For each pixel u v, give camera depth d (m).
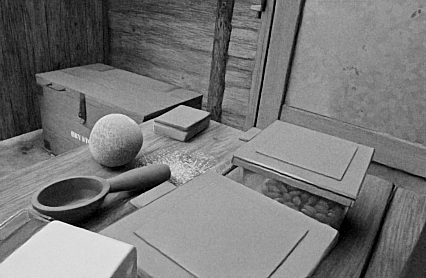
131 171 0.406
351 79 0.546
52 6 1.989
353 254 0.358
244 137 0.382
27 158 2.084
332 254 0.355
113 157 0.435
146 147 0.527
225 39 1.934
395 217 0.426
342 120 0.575
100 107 1.672
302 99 0.603
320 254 0.225
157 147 0.531
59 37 2.092
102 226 0.359
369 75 0.529
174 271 0.200
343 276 0.329
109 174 0.449
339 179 0.314
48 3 1.963
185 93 1.857
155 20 2.192
